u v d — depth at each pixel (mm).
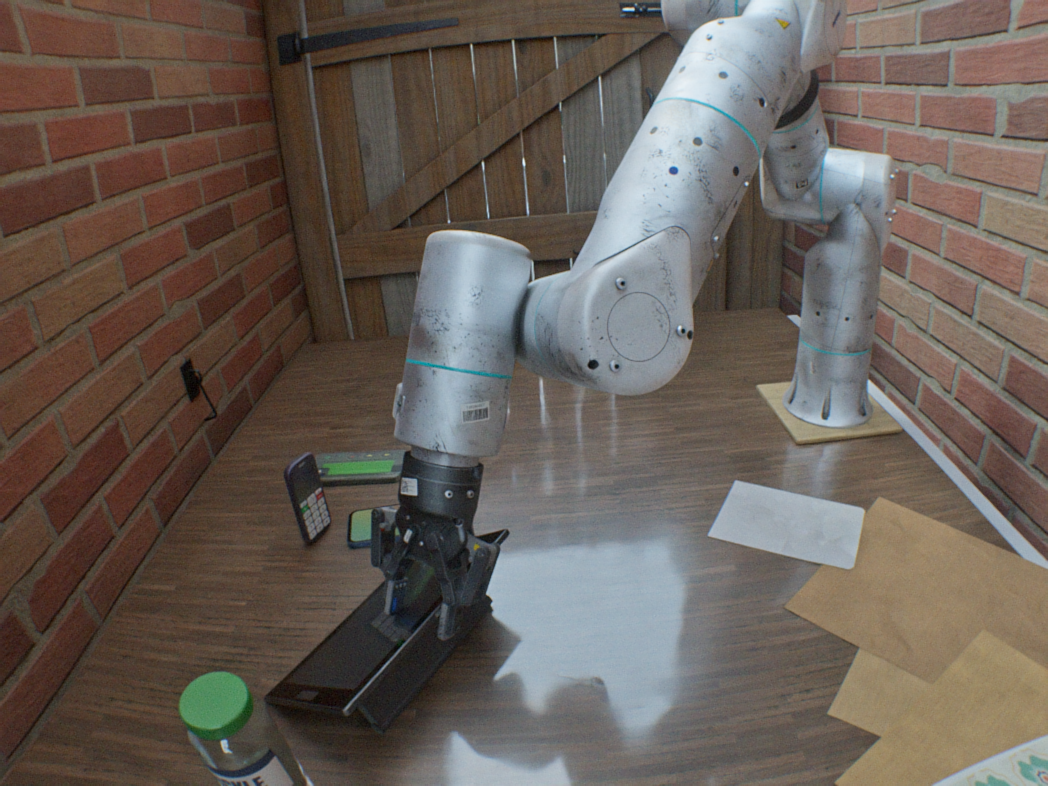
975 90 751
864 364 897
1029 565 587
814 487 809
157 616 677
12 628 559
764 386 1076
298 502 772
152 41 900
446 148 1556
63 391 712
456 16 1391
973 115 768
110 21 774
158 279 971
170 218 1009
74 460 723
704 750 480
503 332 542
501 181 1591
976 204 804
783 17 473
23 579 591
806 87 643
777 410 995
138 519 862
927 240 967
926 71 862
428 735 527
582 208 1618
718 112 455
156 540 903
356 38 1410
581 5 1374
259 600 707
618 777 468
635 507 821
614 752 493
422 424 535
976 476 863
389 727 537
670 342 443
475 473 568
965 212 837
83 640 678
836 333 879
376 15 1388
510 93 1494
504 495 875
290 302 1593
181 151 1038
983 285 817
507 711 548
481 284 527
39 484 646
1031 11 632
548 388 1169
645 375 441
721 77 458
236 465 1006
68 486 704
